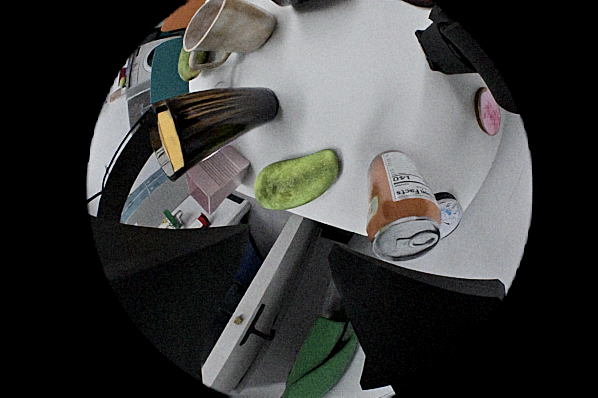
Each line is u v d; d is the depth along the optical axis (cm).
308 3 5.4
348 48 9.3
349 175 19.1
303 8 6.2
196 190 21.1
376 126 14.0
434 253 20.4
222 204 159.1
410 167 10.1
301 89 14.1
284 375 28.3
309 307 84.5
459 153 10.5
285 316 76.1
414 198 7.1
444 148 11.4
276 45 10.8
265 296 26.8
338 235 144.1
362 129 14.8
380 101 12.1
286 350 50.8
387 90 11.0
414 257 8.4
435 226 6.5
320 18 7.2
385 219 8.0
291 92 14.7
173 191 128.0
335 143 17.1
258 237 231.7
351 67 10.8
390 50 7.8
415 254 8.5
